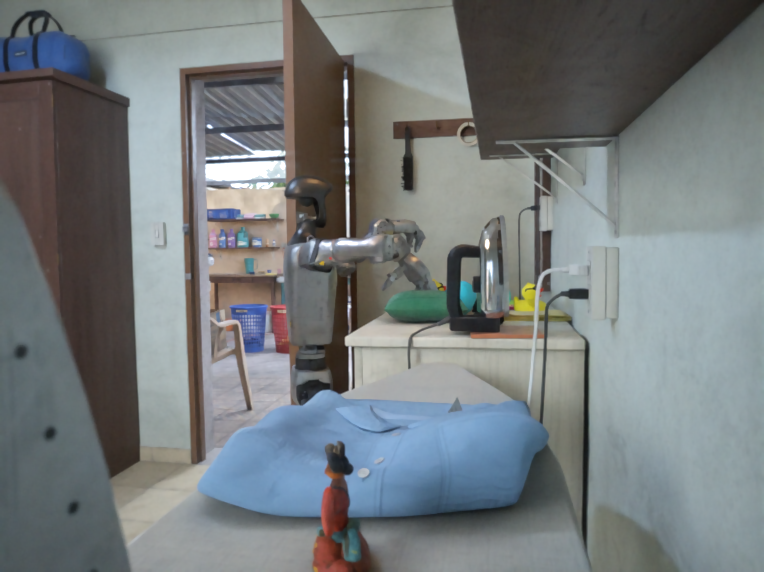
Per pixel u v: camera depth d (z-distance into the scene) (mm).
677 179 631
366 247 1499
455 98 2765
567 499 546
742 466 461
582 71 586
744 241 459
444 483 500
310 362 1718
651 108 734
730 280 488
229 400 4455
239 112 5901
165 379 3123
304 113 2167
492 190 2759
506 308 1257
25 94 2557
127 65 3059
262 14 2911
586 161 1270
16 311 120
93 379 2799
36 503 126
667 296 671
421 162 2811
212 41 2966
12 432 120
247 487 512
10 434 120
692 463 582
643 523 774
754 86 437
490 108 743
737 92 469
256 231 8523
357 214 2882
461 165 2778
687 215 599
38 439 126
